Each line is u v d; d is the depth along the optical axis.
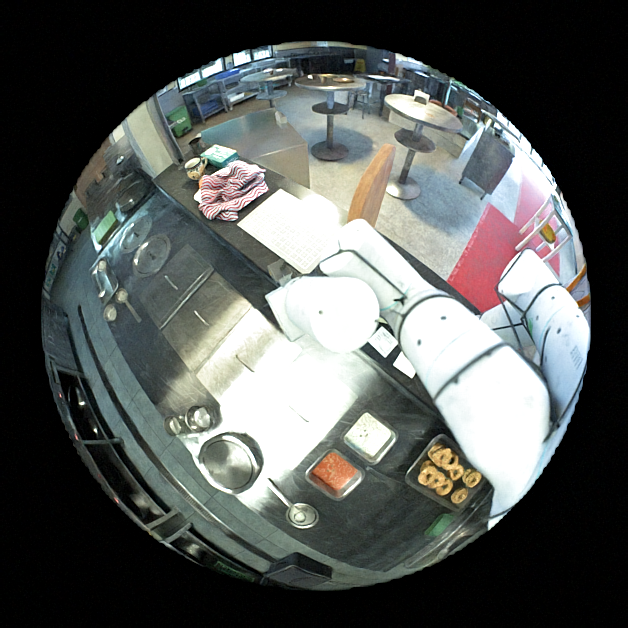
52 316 1.345
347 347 0.293
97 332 1.779
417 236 1.979
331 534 0.608
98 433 1.263
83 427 1.191
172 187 0.915
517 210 2.144
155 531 1.056
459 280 1.837
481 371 0.165
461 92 2.711
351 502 0.652
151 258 0.968
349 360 0.806
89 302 1.893
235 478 0.632
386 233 1.989
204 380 0.788
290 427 0.735
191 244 0.974
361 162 2.304
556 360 0.144
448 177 2.258
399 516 0.620
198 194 0.830
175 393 0.778
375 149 2.393
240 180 0.812
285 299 0.398
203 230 0.995
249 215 0.821
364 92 2.284
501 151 1.402
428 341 0.232
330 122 1.950
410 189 2.125
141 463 1.407
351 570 1.085
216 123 2.819
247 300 0.878
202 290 0.894
